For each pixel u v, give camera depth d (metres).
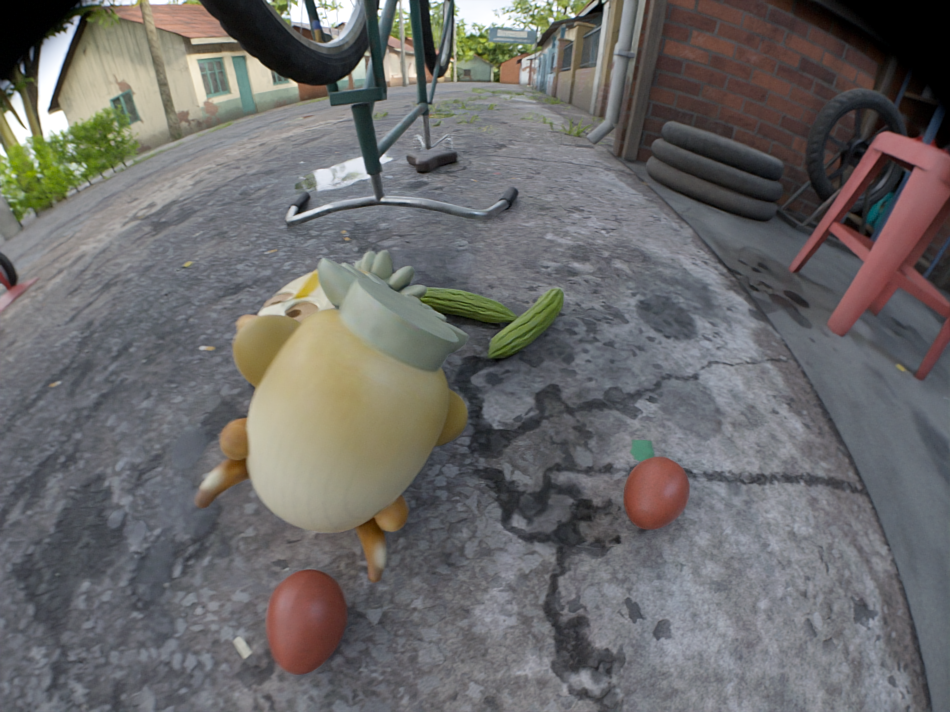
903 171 0.772
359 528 0.289
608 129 1.337
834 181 1.136
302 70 0.292
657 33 0.865
